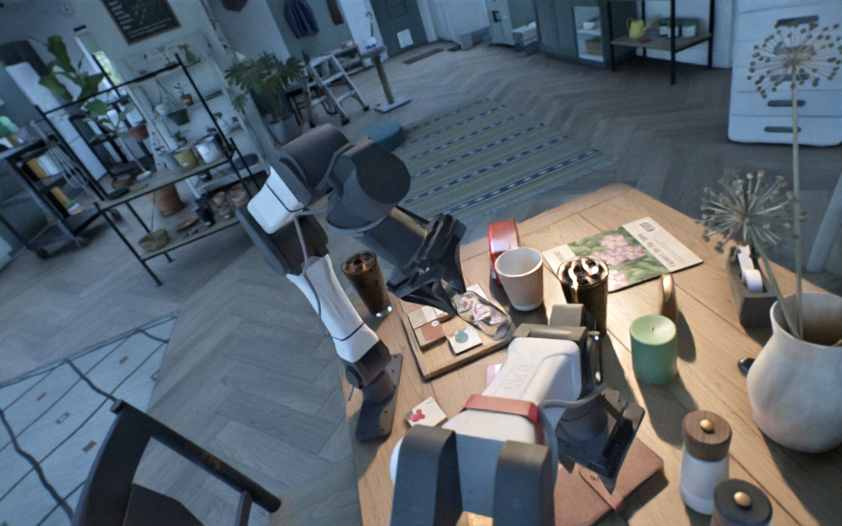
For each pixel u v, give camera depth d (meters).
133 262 4.029
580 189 2.794
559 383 0.385
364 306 1.188
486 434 0.286
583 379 0.444
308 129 6.070
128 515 0.774
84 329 3.252
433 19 8.530
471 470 0.291
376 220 0.486
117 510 0.765
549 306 0.987
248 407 2.107
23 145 4.656
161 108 4.410
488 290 1.071
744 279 0.837
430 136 4.384
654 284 0.949
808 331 0.606
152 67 4.435
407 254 0.513
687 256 0.977
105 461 0.784
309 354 2.285
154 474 1.945
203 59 4.229
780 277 0.867
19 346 3.340
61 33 7.259
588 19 4.620
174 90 4.575
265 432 1.951
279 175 0.526
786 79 2.364
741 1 2.296
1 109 6.495
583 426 0.529
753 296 0.771
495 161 3.480
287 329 2.515
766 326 0.788
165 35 4.342
